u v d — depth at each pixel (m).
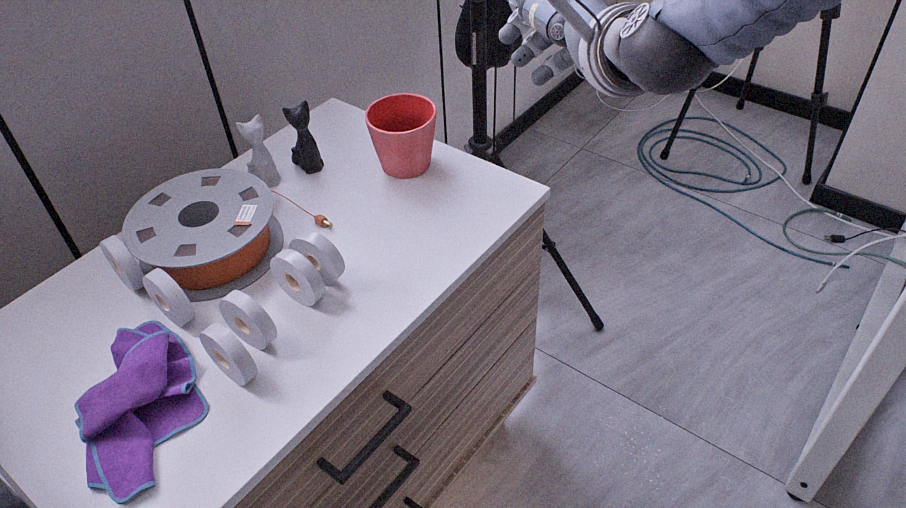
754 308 1.655
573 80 2.365
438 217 0.986
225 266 0.885
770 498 1.313
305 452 0.780
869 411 1.065
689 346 1.583
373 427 0.890
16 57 0.932
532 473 1.375
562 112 2.301
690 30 0.535
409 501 1.074
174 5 1.088
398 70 1.606
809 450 1.198
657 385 1.511
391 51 1.558
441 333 0.937
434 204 1.007
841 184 1.845
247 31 1.222
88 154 1.076
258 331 0.787
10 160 0.982
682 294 1.698
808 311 1.640
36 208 1.043
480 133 1.511
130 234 0.889
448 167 1.069
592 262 1.791
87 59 1.012
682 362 1.551
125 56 1.058
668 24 0.550
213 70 1.199
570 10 0.621
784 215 1.888
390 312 0.861
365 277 0.906
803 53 2.108
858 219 1.859
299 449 0.767
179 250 0.869
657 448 1.401
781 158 2.072
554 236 1.868
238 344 0.747
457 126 1.913
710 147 2.126
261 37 1.252
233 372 0.770
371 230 0.972
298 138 1.040
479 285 0.972
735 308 1.658
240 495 0.703
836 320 1.617
